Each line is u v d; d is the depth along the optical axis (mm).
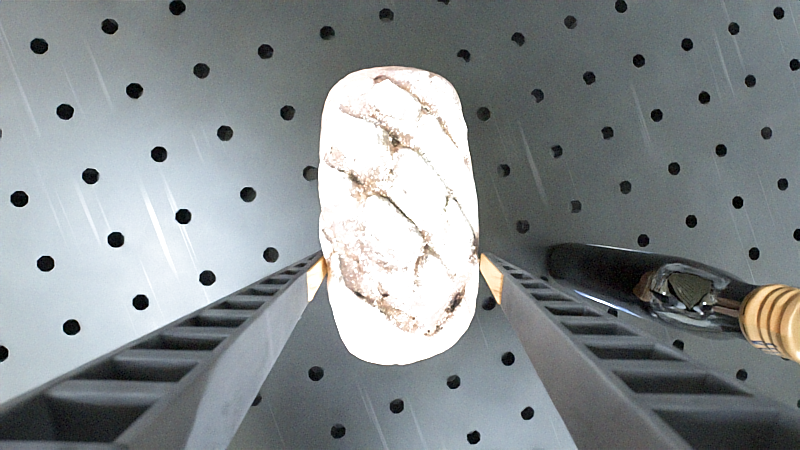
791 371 278
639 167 263
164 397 57
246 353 82
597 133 259
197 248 228
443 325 158
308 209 236
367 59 240
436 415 246
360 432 240
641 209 263
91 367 66
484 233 249
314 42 236
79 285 220
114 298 222
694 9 268
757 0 274
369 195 142
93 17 221
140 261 224
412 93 156
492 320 250
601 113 260
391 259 141
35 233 217
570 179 257
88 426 60
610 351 78
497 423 251
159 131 225
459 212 152
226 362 73
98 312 221
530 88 253
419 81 154
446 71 246
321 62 236
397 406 251
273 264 233
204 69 237
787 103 278
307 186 235
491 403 250
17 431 55
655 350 77
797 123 279
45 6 217
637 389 68
